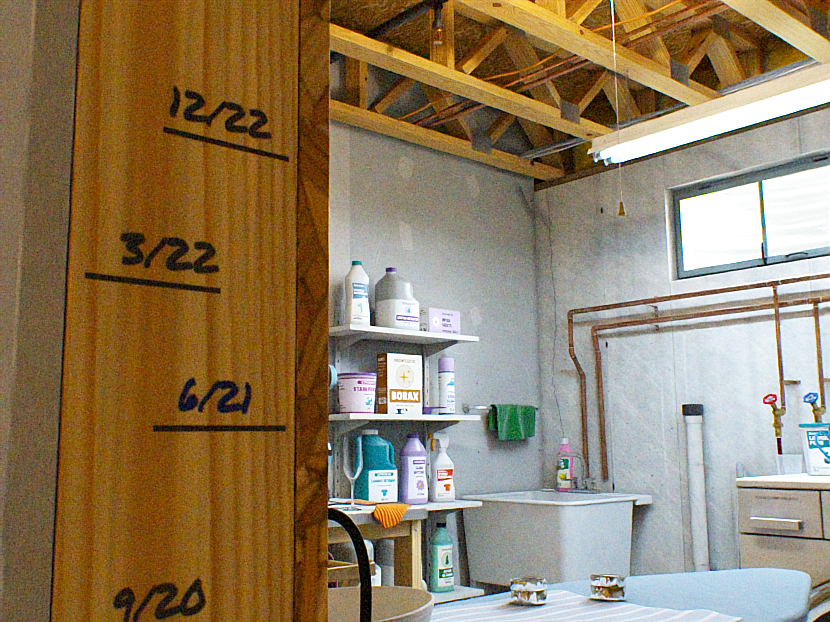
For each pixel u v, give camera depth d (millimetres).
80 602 273
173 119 314
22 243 274
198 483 304
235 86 333
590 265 3966
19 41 293
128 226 298
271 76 345
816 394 3006
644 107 3908
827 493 2232
